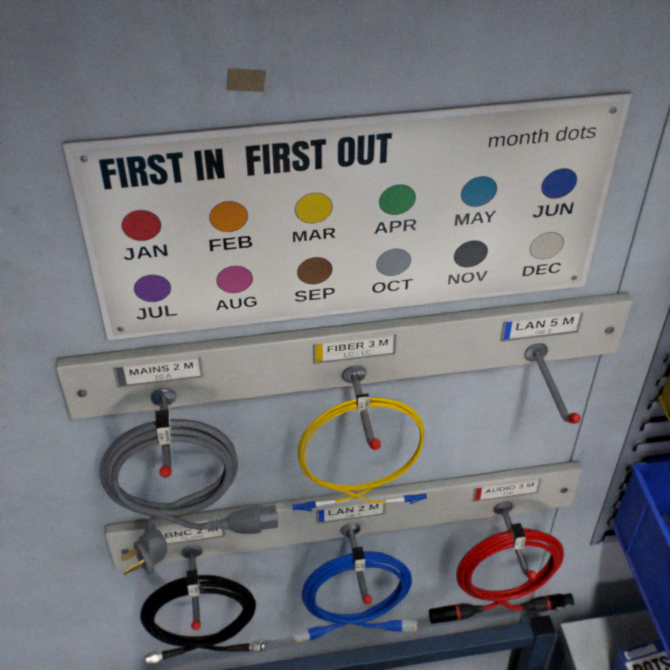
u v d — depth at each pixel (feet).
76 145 2.432
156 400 3.071
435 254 2.890
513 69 2.505
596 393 3.513
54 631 4.026
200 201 2.613
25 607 3.866
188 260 2.749
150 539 3.233
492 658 4.888
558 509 4.020
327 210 2.707
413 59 2.436
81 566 3.733
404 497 3.397
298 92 2.447
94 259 2.692
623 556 4.382
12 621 3.921
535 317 3.108
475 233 2.858
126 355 2.950
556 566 3.843
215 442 2.982
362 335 3.033
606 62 2.537
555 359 3.270
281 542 3.763
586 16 2.432
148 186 2.552
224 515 3.600
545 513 4.021
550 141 2.668
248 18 2.287
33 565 3.676
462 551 4.121
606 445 3.752
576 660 4.396
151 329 2.910
